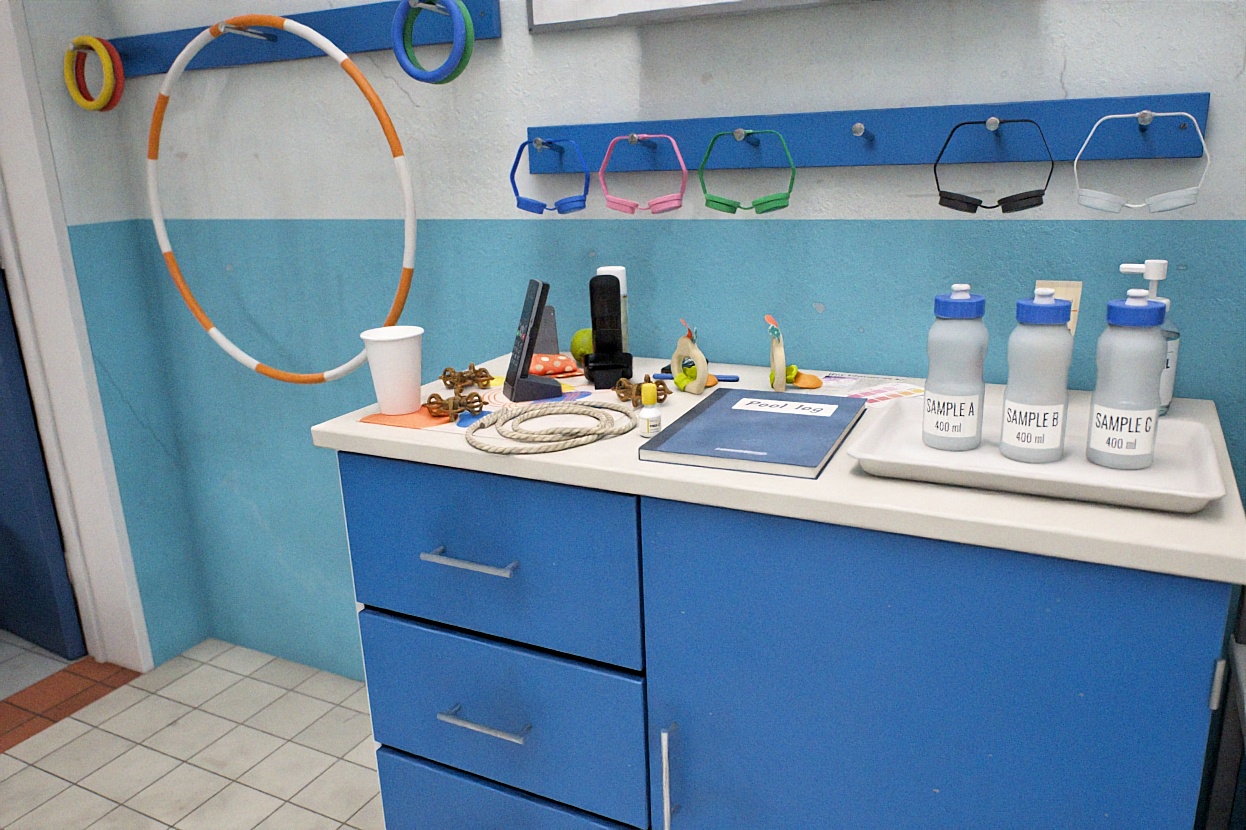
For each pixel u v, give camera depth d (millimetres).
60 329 2150
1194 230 1256
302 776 1957
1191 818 926
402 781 1473
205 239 2139
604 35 1567
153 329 2301
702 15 1426
